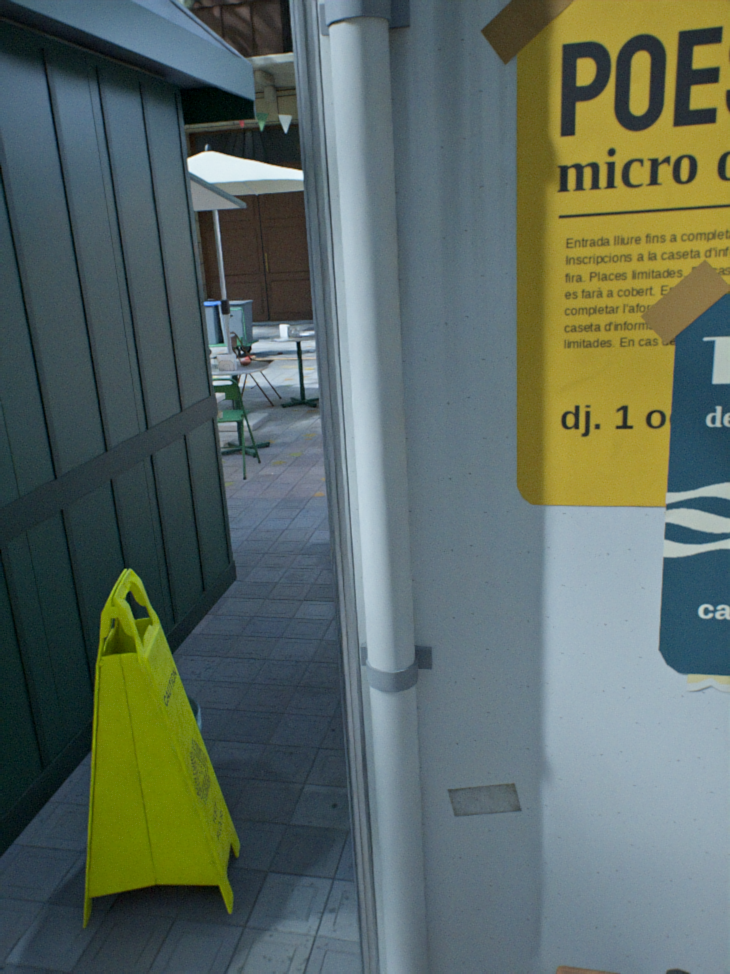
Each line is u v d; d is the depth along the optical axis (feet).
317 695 10.918
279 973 6.889
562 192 3.078
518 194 3.111
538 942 4.155
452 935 4.254
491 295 3.245
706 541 3.364
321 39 3.090
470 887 4.139
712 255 3.041
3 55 8.363
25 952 7.264
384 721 3.665
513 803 3.938
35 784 8.930
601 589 3.523
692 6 2.823
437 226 3.208
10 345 8.475
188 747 7.356
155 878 7.486
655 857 3.869
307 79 3.142
